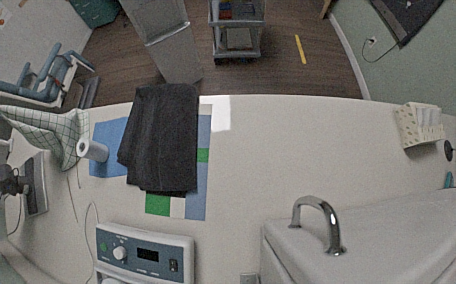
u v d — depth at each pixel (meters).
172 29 0.874
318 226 0.191
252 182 0.347
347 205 0.325
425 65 0.589
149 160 0.329
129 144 0.353
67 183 0.354
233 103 0.390
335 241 0.106
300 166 0.351
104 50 1.634
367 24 1.061
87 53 1.657
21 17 0.565
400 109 0.344
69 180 0.356
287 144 0.364
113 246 0.261
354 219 0.189
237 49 1.352
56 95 0.949
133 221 0.331
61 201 0.342
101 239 0.263
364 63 1.263
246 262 0.306
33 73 0.928
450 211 0.077
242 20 1.016
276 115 0.380
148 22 0.801
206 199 0.341
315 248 0.122
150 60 1.530
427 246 0.054
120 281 0.229
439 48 0.424
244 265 0.305
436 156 0.333
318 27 1.606
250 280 0.293
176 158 0.334
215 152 0.364
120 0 0.518
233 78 1.434
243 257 0.309
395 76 0.910
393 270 0.053
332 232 0.110
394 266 0.056
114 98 1.441
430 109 0.277
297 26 1.603
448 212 0.078
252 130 0.373
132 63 1.537
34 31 0.819
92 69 1.392
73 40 1.470
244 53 1.312
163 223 0.330
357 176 0.339
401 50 0.775
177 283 0.245
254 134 0.371
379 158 0.346
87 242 0.315
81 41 1.623
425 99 0.654
